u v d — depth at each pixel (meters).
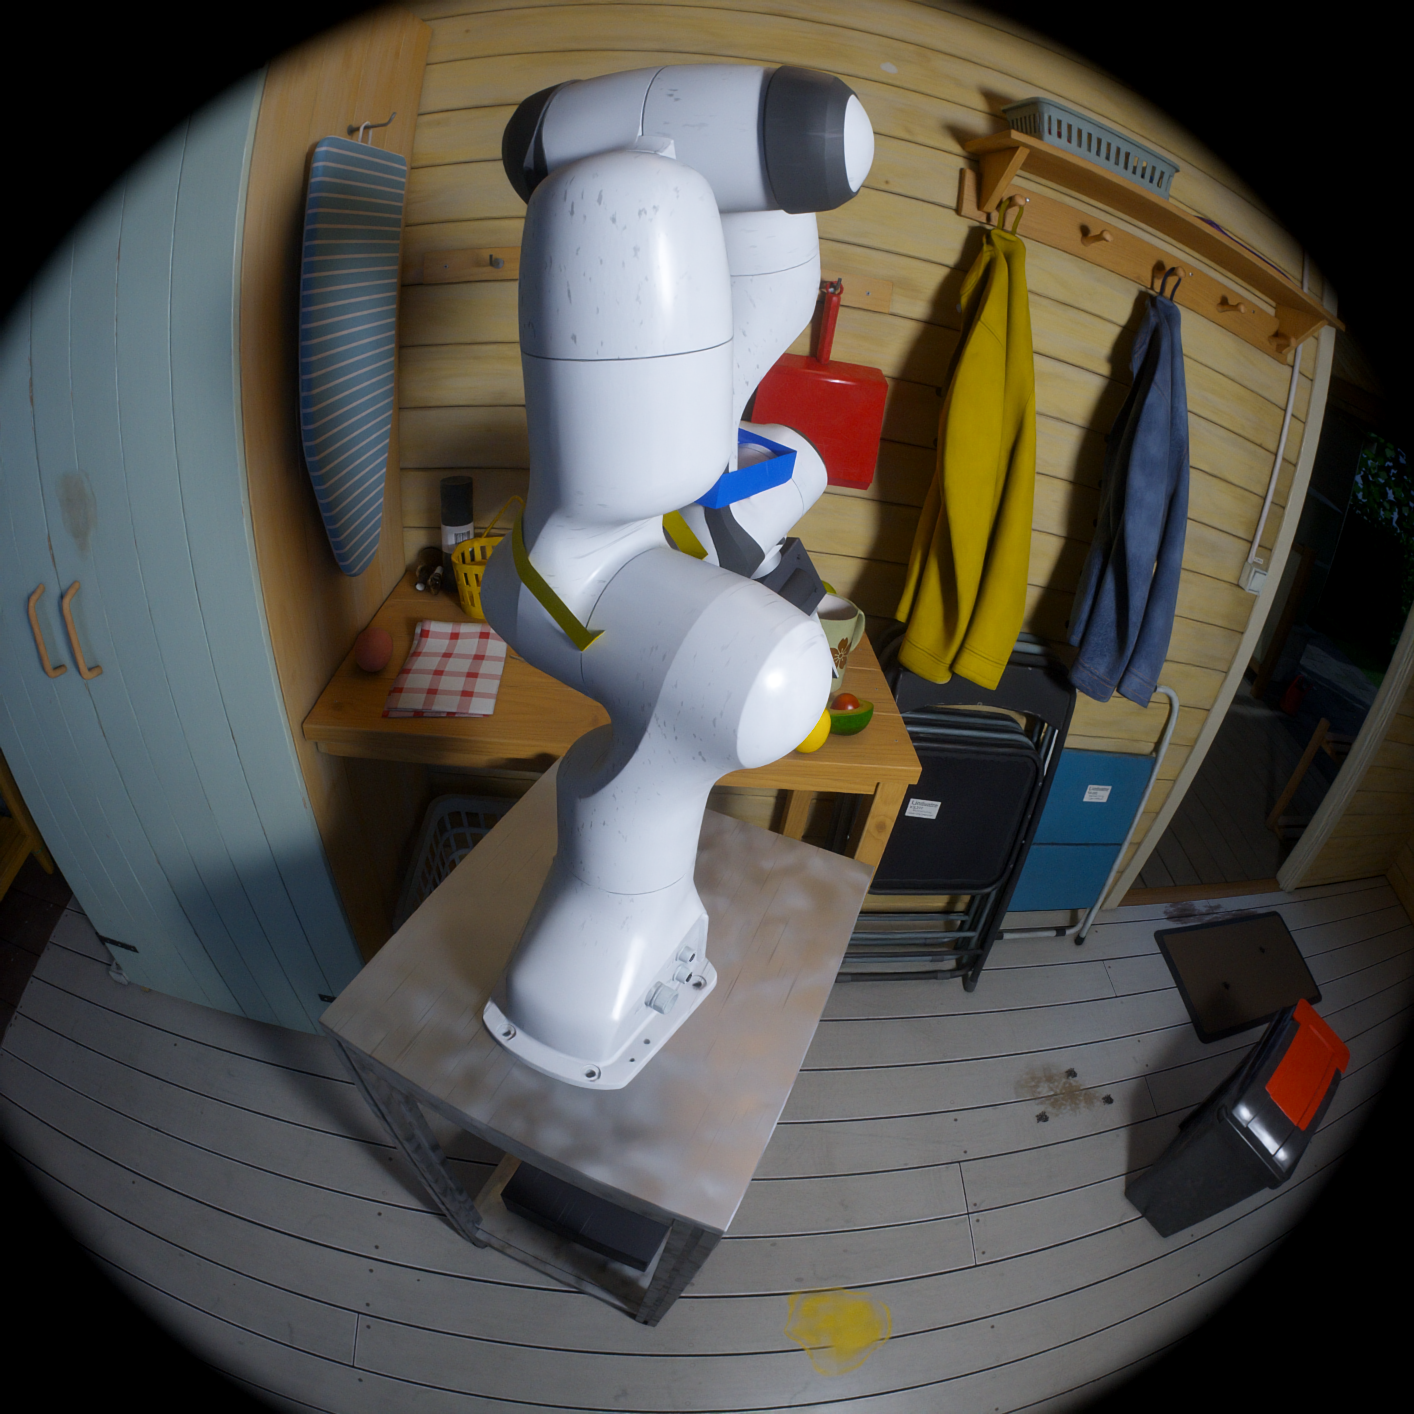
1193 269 0.857
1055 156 0.667
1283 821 2.259
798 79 0.240
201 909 1.100
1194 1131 1.018
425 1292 0.969
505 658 1.075
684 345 0.304
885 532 1.267
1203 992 1.626
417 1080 0.530
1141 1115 1.334
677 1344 0.948
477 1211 0.972
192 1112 1.152
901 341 1.052
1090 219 0.844
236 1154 1.107
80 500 0.640
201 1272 0.843
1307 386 0.959
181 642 0.776
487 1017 0.583
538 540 0.398
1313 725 3.117
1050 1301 0.964
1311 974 1.640
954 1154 1.305
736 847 0.795
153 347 0.545
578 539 0.397
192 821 0.965
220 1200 1.003
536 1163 0.520
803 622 0.403
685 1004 0.617
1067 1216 1.139
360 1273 0.969
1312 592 3.090
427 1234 1.078
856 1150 1.323
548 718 0.964
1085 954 1.778
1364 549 4.825
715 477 0.371
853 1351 0.929
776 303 0.449
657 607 0.410
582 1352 0.917
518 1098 0.532
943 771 1.420
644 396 0.315
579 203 0.254
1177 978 1.685
